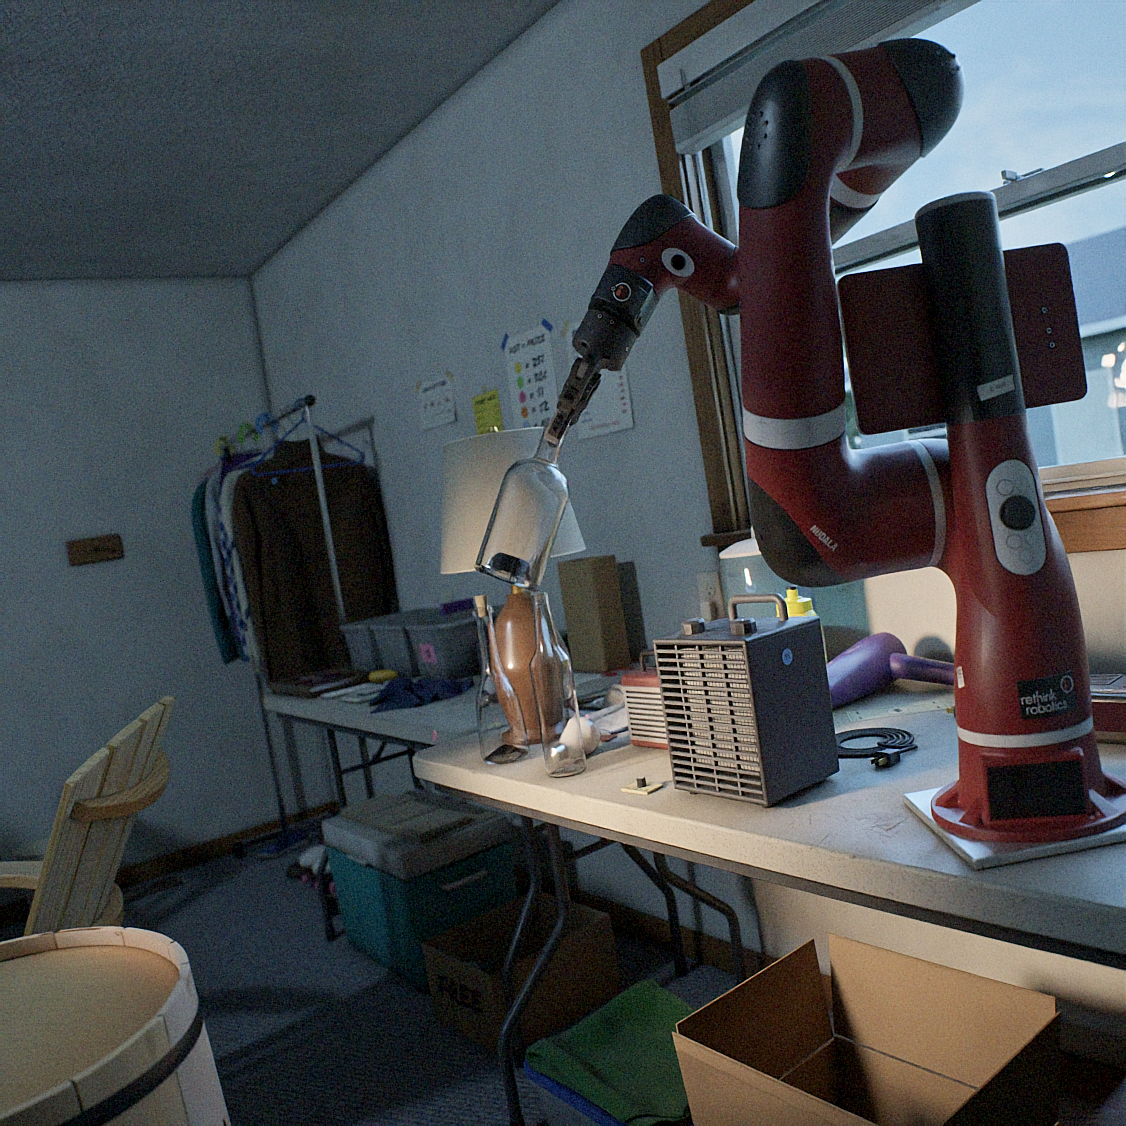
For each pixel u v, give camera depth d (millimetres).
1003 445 948
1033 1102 1167
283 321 3946
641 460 2329
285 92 2535
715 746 1235
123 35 2098
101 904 1814
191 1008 860
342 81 2535
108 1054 790
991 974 1751
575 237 2402
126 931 1007
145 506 3860
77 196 2941
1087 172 1460
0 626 3518
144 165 2818
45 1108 686
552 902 2497
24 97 2271
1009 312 955
